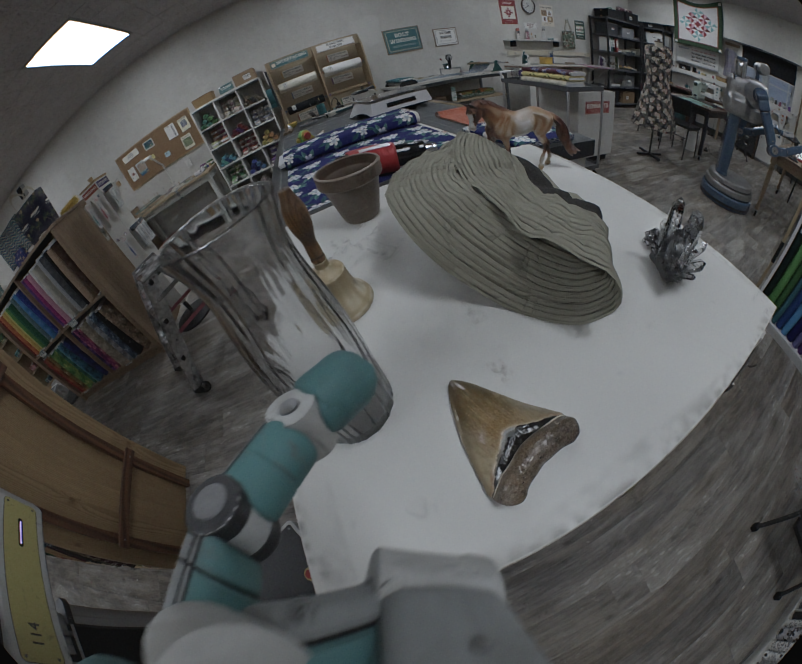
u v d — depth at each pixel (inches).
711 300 8.74
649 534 24.70
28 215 35.21
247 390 60.33
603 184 16.38
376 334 12.46
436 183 12.49
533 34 121.18
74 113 67.68
